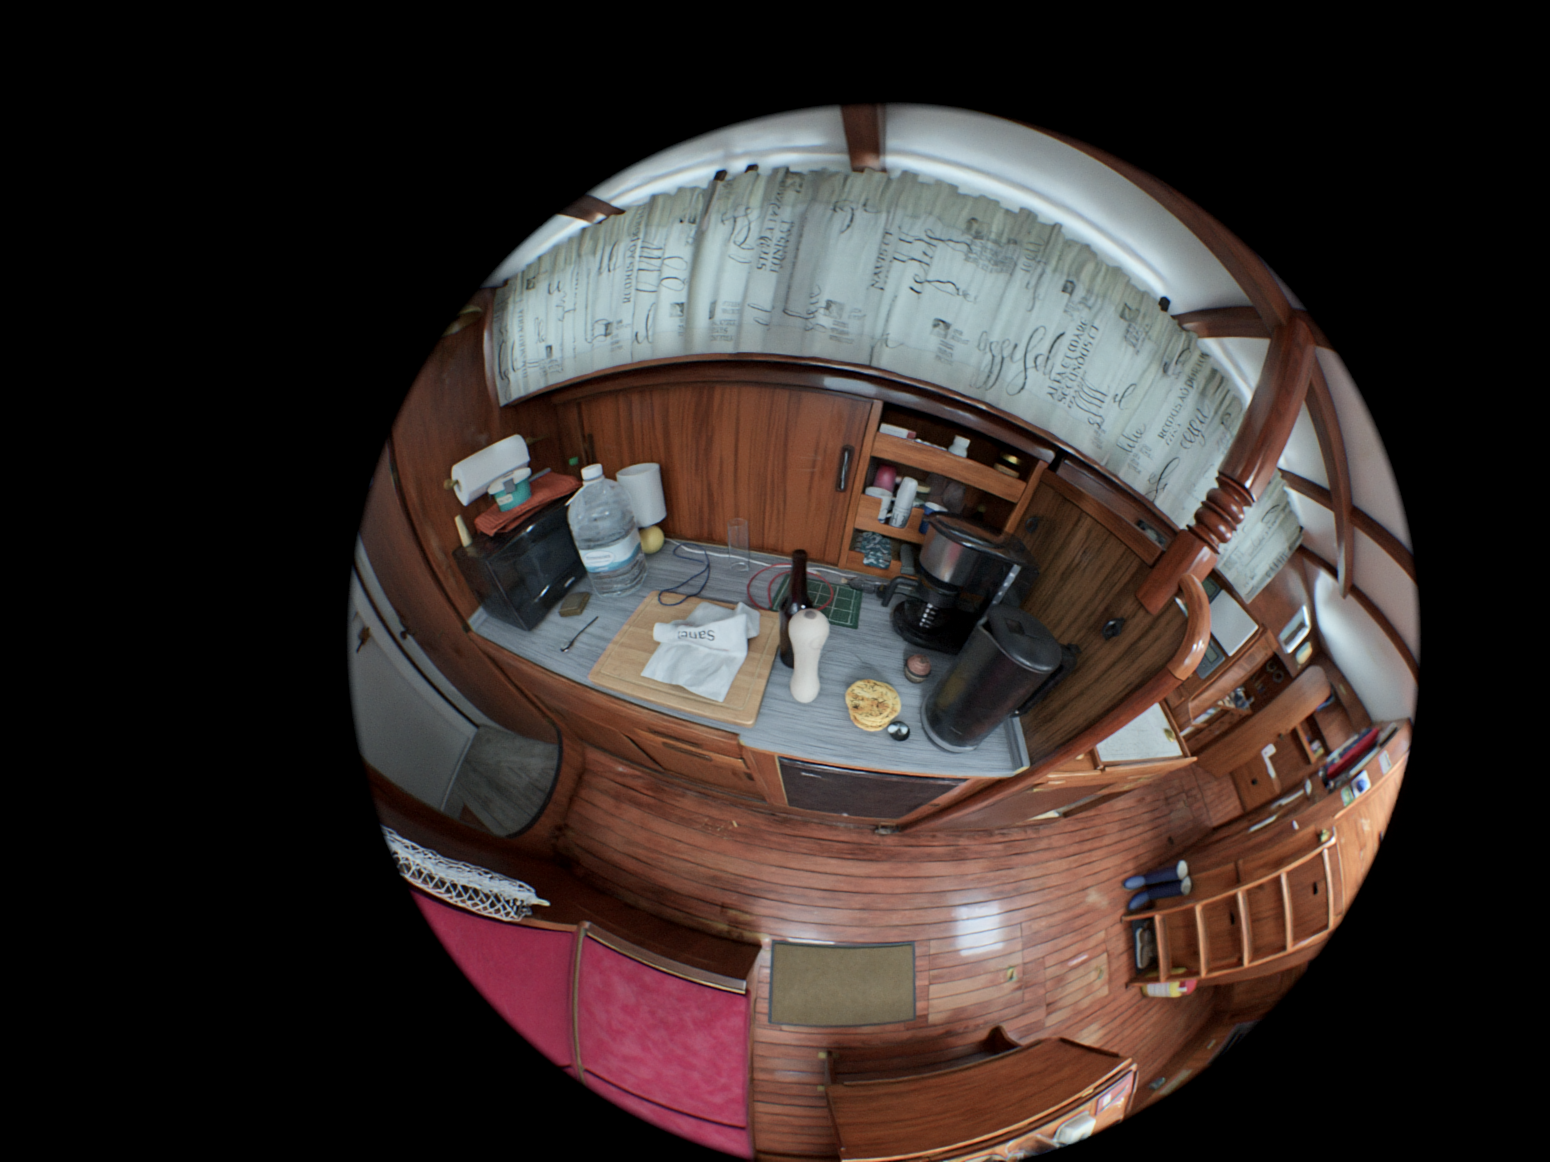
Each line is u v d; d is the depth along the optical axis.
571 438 0.472
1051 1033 0.418
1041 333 0.252
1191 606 0.248
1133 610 0.353
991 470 0.649
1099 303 0.178
